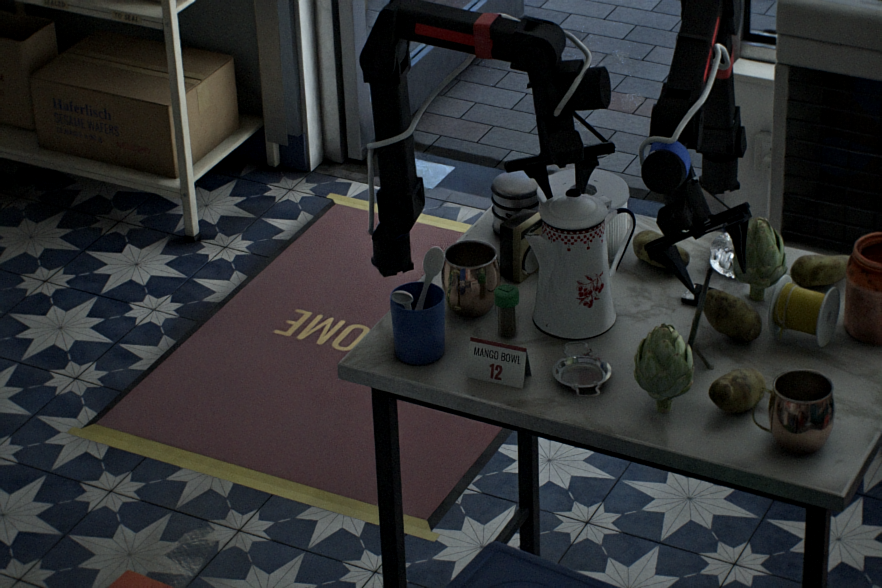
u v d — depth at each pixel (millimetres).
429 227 5204
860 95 4405
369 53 3354
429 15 3316
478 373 3286
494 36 3297
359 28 5341
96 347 4817
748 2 4813
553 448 4432
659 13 6201
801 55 4269
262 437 4493
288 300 4946
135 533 4244
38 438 4528
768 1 6243
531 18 3322
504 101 5766
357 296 4949
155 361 4759
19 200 5402
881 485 4287
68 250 5184
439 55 5767
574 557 4131
